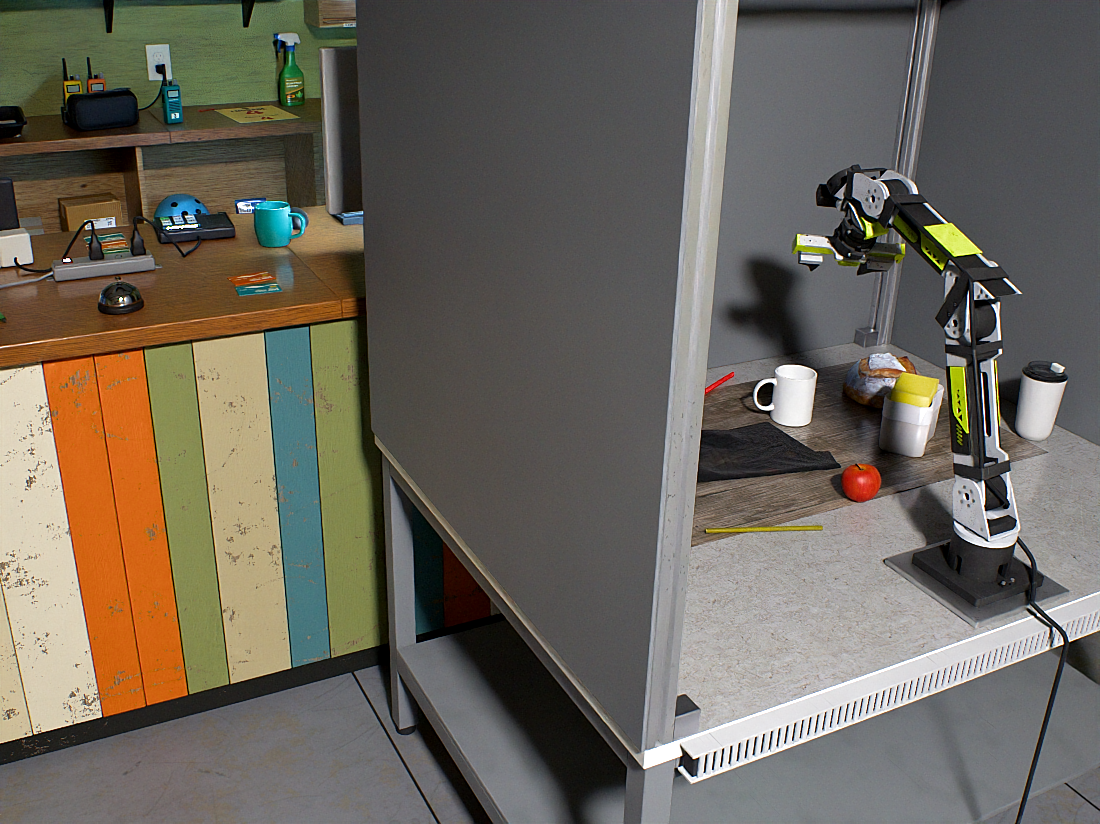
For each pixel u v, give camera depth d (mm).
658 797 1460
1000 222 2353
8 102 3884
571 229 1332
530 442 1538
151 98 4098
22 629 2234
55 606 2248
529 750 2090
